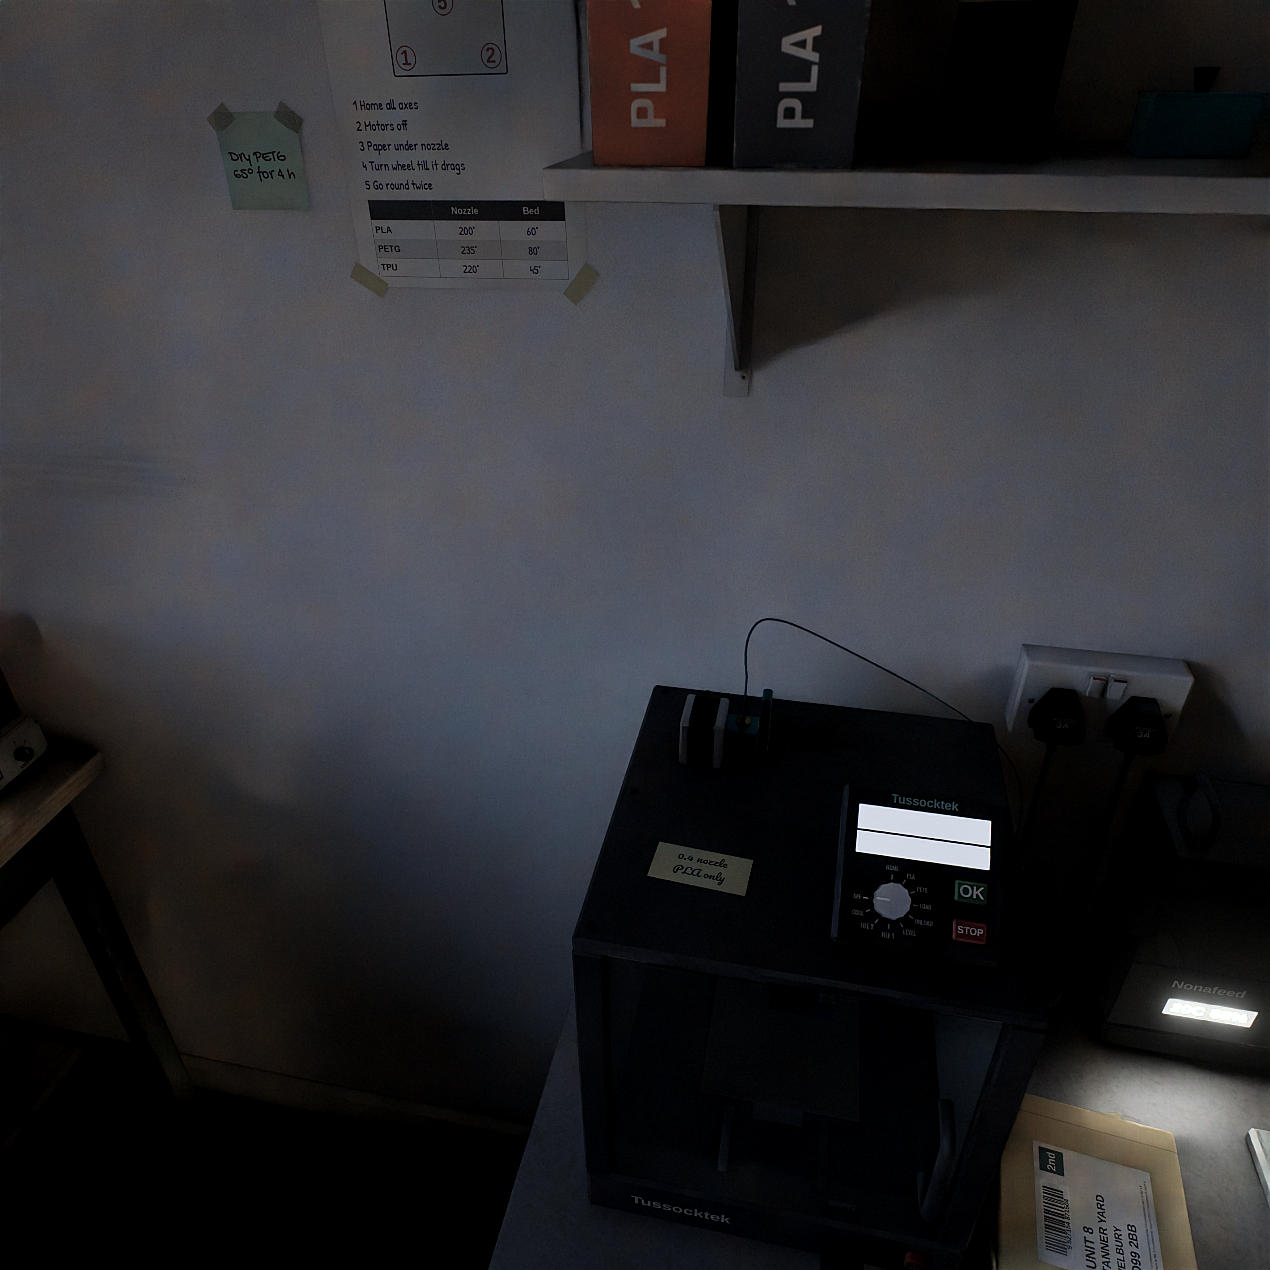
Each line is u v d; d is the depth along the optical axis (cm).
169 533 104.0
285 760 119.6
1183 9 62.4
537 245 79.1
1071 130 67.2
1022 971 58.6
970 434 80.0
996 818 60.5
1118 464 78.7
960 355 76.8
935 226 72.2
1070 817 98.7
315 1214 148.9
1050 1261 73.3
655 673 100.2
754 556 90.4
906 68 67.3
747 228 74.8
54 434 100.2
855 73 50.1
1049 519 82.4
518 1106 151.2
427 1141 158.7
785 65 50.4
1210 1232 77.2
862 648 93.2
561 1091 88.2
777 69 50.6
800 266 75.8
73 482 103.1
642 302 79.9
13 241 89.3
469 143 75.9
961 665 91.9
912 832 60.9
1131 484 79.4
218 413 94.6
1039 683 87.3
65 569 110.2
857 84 50.4
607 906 63.4
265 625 108.2
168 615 110.6
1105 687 86.1
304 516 99.0
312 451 94.6
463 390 87.6
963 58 58.8
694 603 94.6
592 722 105.6
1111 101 65.8
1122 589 84.4
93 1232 146.9
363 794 119.9
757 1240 76.9
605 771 109.1
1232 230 68.3
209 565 105.2
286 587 104.6
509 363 85.3
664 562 92.8
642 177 53.6
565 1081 89.0
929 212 71.8
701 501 88.5
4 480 105.0
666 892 64.4
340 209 81.2
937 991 57.4
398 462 93.2
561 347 83.5
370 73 74.8
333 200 80.9
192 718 119.1
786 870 66.0
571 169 54.2
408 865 125.4
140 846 135.7
